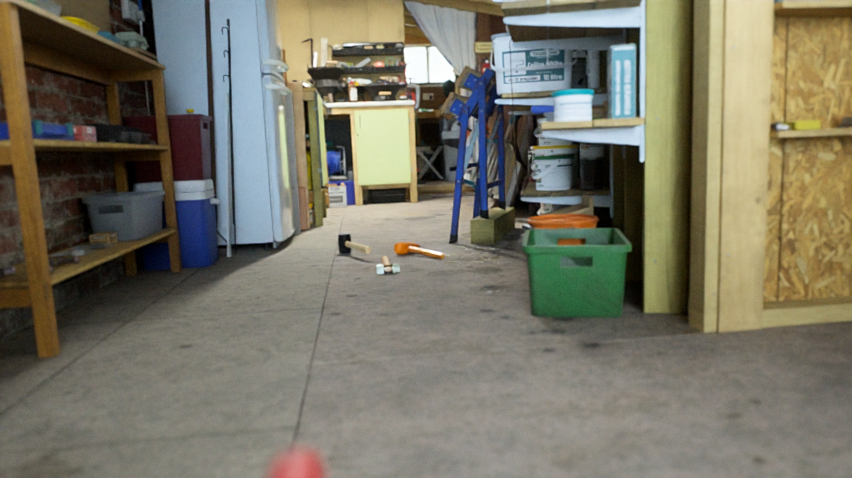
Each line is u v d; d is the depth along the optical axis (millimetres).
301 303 2077
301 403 1235
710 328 1571
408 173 5926
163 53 3098
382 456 1002
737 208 1523
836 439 990
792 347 1434
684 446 991
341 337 1669
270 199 3260
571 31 2006
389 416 1154
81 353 1622
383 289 2237
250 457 1018
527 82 2534
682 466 930
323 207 4898
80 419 1197
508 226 3583
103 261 1939
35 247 1553
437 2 6736
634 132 1729
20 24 1702
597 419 1104
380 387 1300
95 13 2466
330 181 5965
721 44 1475
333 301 2085
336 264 2791
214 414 1197
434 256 2831
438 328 1716
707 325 1569
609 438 1030
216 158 3194
